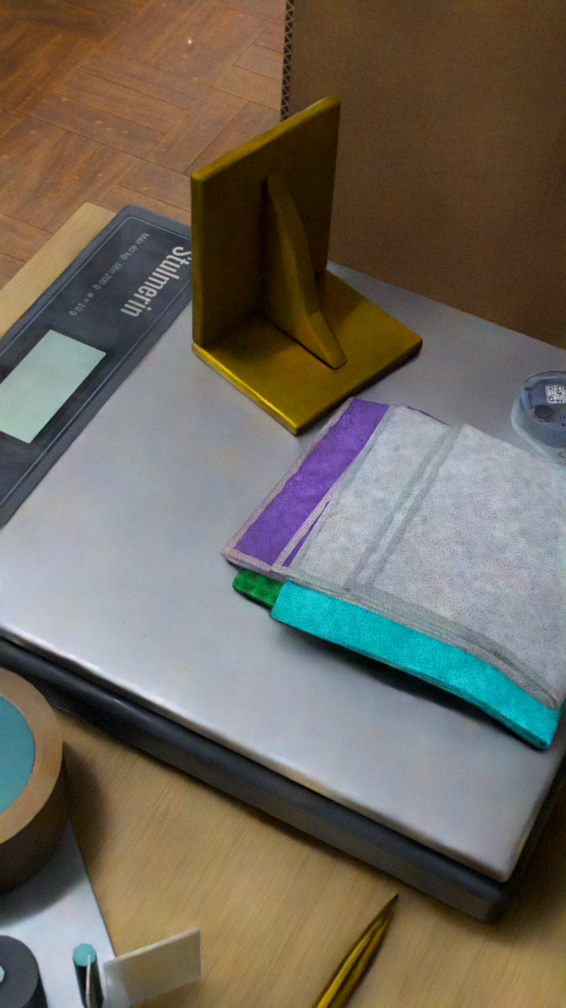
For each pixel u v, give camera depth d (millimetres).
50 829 647
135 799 688
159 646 673
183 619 683
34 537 710
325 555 675
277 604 669
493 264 924
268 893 661
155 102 2243
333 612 663
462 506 685
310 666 670
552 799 654
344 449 739
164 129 2202
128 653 670
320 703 658
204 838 677
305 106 906
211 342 788
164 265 861
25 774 636
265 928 650
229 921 652
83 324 827
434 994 635
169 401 771
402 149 894
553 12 779
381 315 807
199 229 718
